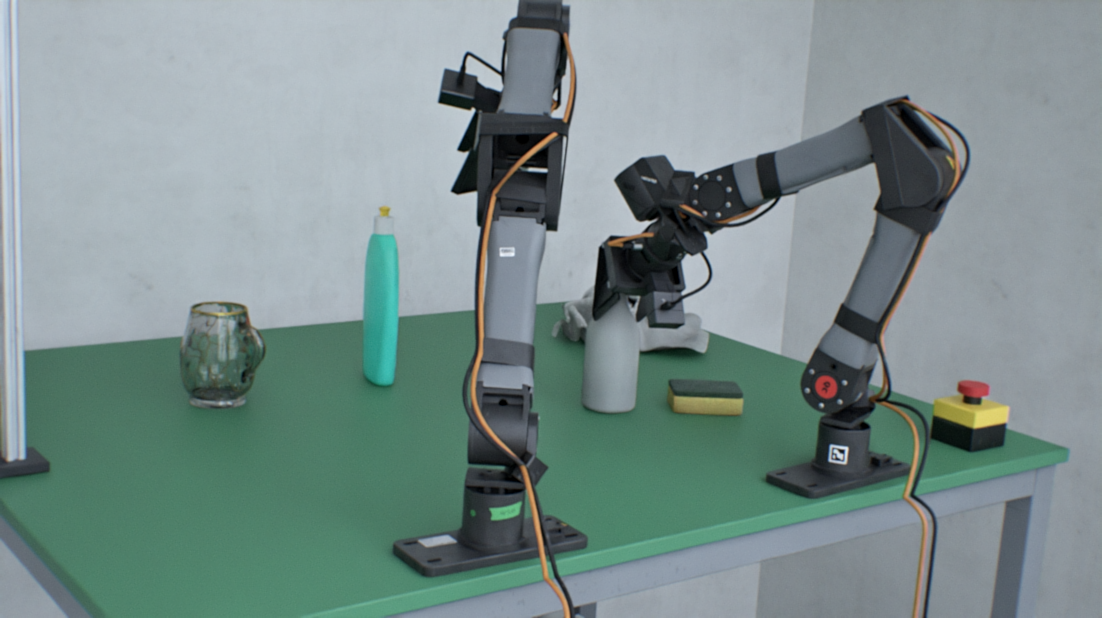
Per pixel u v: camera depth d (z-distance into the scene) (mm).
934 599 2802
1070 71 2472
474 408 1378
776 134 2961
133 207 2212
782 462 1761
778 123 2958
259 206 2332
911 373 2808
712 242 2920
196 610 1251
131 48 2160
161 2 2172
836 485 1655
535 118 1495
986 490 1821
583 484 1637
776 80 2930
